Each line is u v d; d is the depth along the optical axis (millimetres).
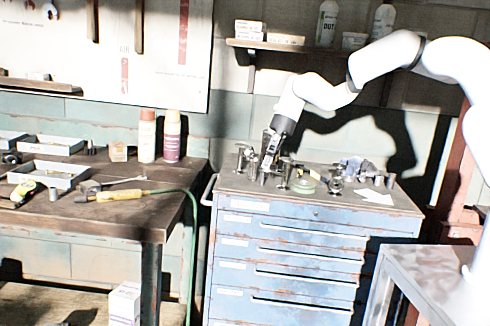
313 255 1257
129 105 1676
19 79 1552
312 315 1362
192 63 1571
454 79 877
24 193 1139
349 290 1323
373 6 1502
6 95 1700
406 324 1594
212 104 1654
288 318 1372
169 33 1543
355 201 1270
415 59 962
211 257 1324
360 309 1343
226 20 1550
